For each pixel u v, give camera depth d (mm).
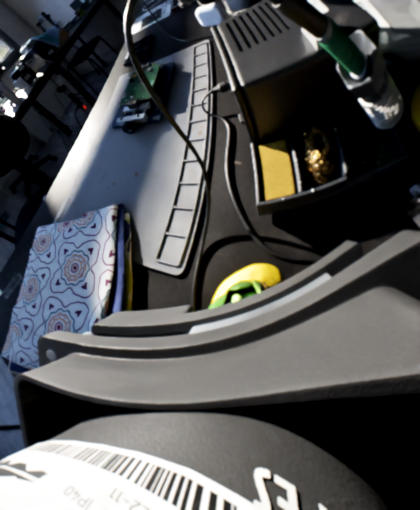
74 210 335
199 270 137
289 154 118
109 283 185
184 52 369
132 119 348
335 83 63
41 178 1053
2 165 964
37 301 234
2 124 907
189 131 256
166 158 262
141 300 157
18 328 212
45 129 2536
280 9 53
